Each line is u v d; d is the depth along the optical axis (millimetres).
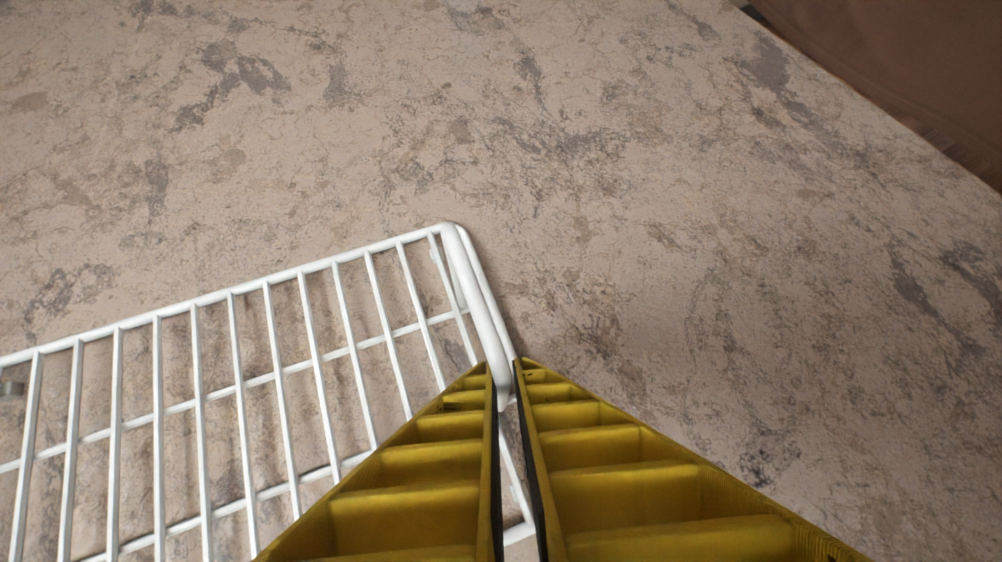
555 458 84
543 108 294
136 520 182
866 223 254
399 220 252
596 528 69
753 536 52
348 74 308
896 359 217
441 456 83
